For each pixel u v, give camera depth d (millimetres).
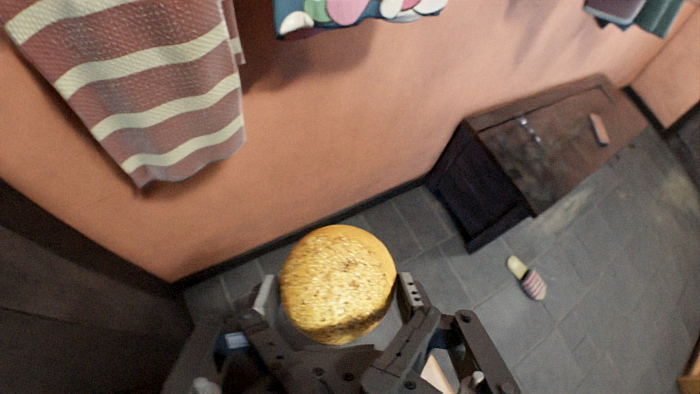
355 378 105
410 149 955
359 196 1092
